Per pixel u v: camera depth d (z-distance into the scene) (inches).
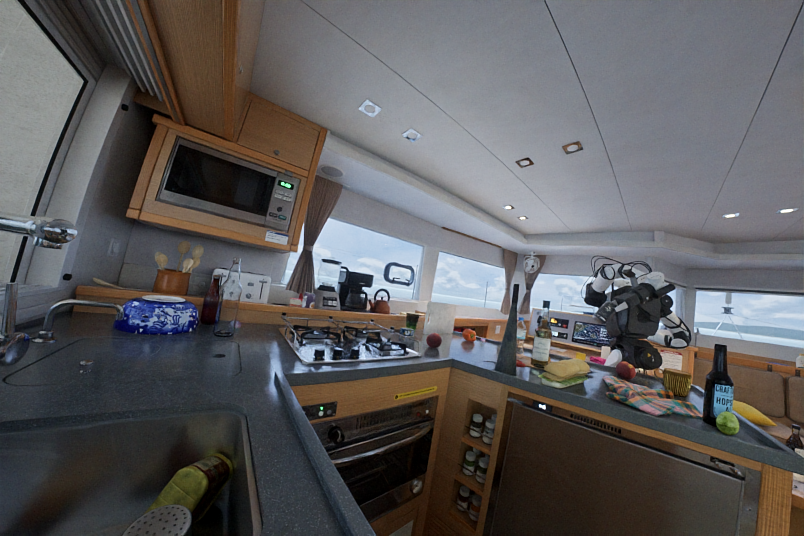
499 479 28.06
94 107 23.04
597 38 23.10
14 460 8.44
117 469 10.82
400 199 70.71
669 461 18.46
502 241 100.45
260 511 8.48
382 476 31.92
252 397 16.38
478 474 31.03
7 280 18.49
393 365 28.86
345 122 44.45
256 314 39.36
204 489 10.87
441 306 61.73
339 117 43.10
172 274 33.37
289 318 39.47
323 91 36.85
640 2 18.97
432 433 32.75
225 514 12.80
